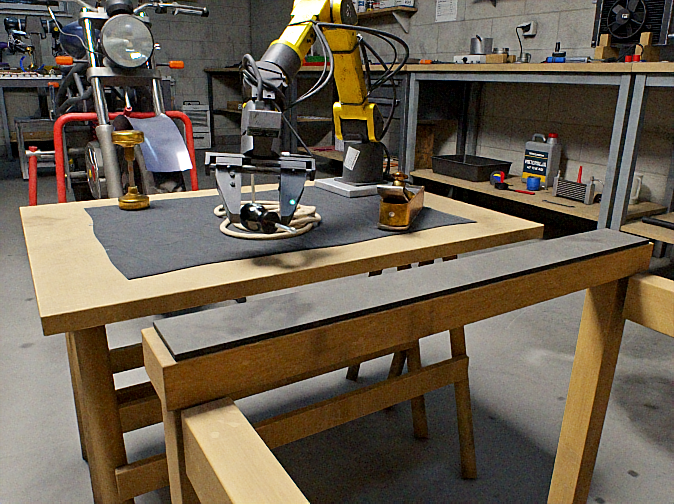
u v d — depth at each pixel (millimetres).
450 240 847
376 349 496
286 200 705
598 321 755
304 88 5480
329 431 1274
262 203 1044
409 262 803
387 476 1131
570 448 826
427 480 1121
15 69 5157
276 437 871
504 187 2841
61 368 1514
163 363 391
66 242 793
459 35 3588
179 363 393
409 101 3247
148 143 1623
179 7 2032
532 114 3188
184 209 1002
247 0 6273
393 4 3904
